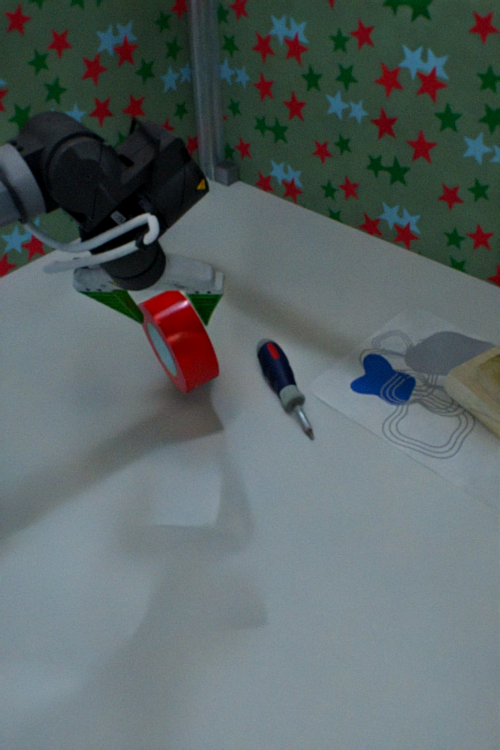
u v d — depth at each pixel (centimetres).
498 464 79.4
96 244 52.8
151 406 87.6
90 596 67.8
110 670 62.1
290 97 113.8
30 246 111.9
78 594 67.9
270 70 113.5
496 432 81.7
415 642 63.6
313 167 118.9
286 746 56.9
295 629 64.8
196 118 127.2
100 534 73.2
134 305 75.0
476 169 97.4
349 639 64.0
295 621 65.4
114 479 78.8
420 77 95.3
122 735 57.7
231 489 77.3
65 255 114.9
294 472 79.0
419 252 113.1
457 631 64.4
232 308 103.2
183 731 58.0
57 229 114.6
